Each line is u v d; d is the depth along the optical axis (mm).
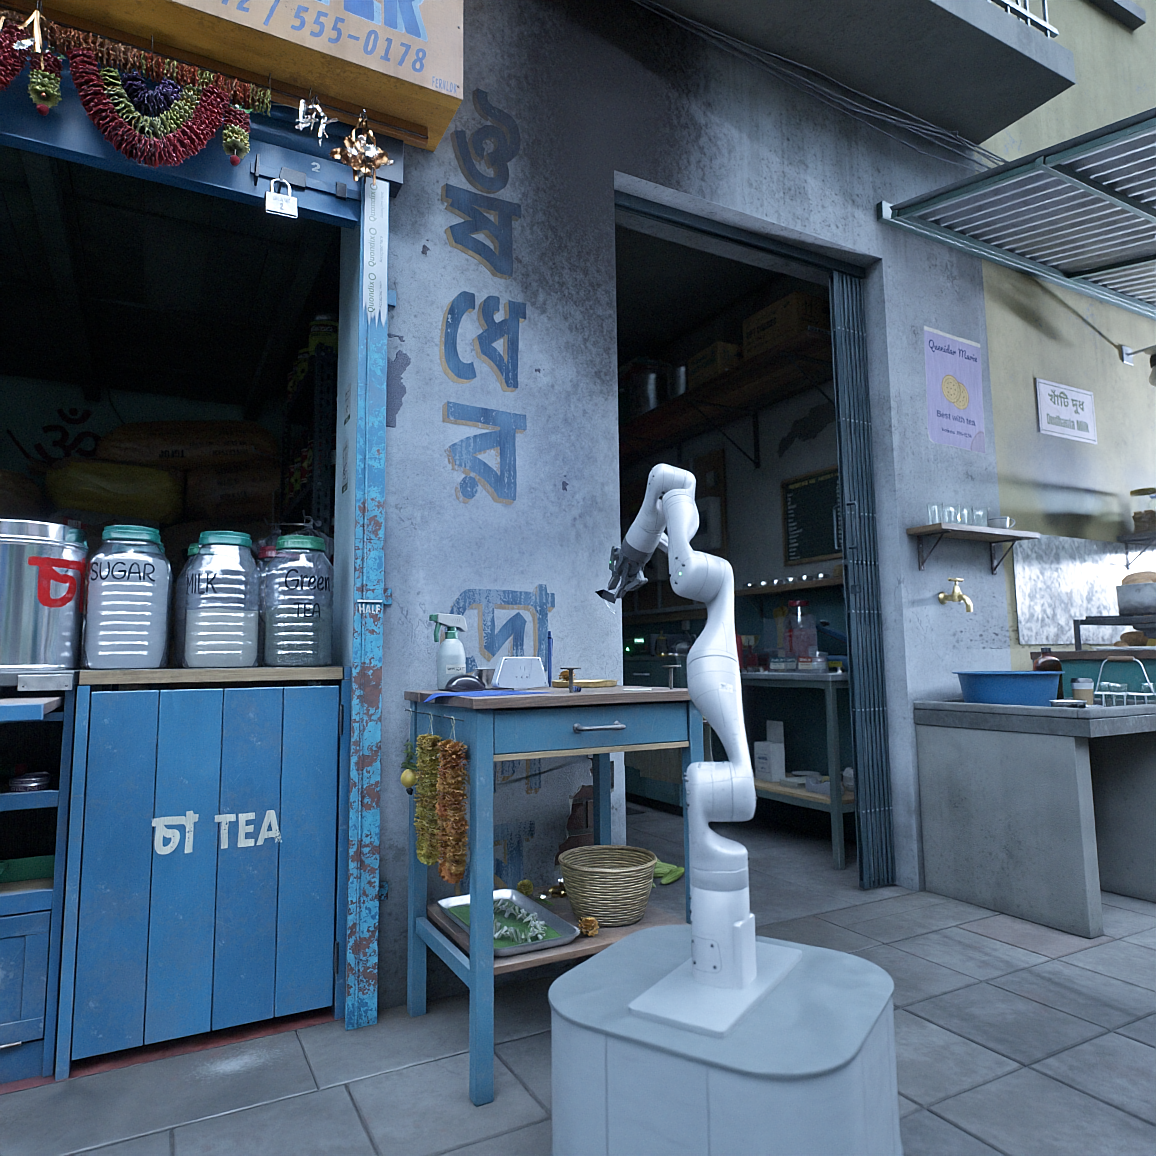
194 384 4039
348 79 1853
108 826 1625
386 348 1937
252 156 1858
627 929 1676
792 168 2775
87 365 3563
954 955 2131
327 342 3129
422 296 2066
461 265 2128
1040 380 3354
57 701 1555
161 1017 1634
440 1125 1377
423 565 1992
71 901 1581
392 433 1989
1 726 1894
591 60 2404
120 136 1616
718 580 1468
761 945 1368
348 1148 1316
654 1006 1133
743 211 2642
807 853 3245
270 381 3794
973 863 2556
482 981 1460
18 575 1603
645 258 3823
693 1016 1100
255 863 1747
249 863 1741
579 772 2138
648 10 2533
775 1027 1086
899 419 2906
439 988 1902
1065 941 2223
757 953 1331
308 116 1835
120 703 1657
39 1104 1458
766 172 2712
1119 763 2659
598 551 2239
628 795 4484
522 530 2133
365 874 1786
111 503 3500
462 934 1658
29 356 3658
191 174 1789
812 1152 962
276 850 1770
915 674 2805
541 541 2156
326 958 1796
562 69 2349
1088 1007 1807
